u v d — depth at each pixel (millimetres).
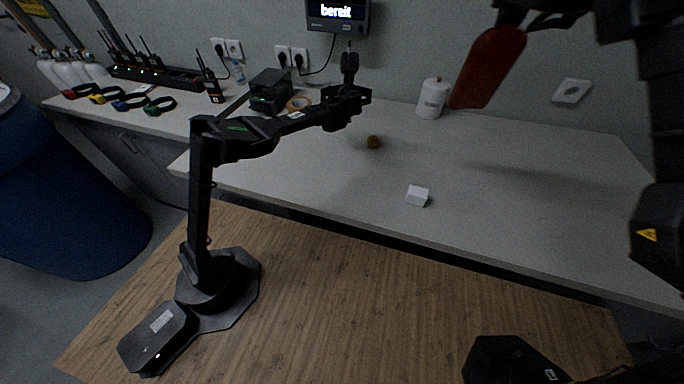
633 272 541
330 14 855
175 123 971
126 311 535
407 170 775
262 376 456
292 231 677
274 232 675
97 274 1350
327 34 1000
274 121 424
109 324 517
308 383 448
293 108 961
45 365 1115
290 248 640
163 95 1140
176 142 1015
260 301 548
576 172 767
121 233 1355
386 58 994
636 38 208
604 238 601
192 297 479
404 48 945
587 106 890
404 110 1038
